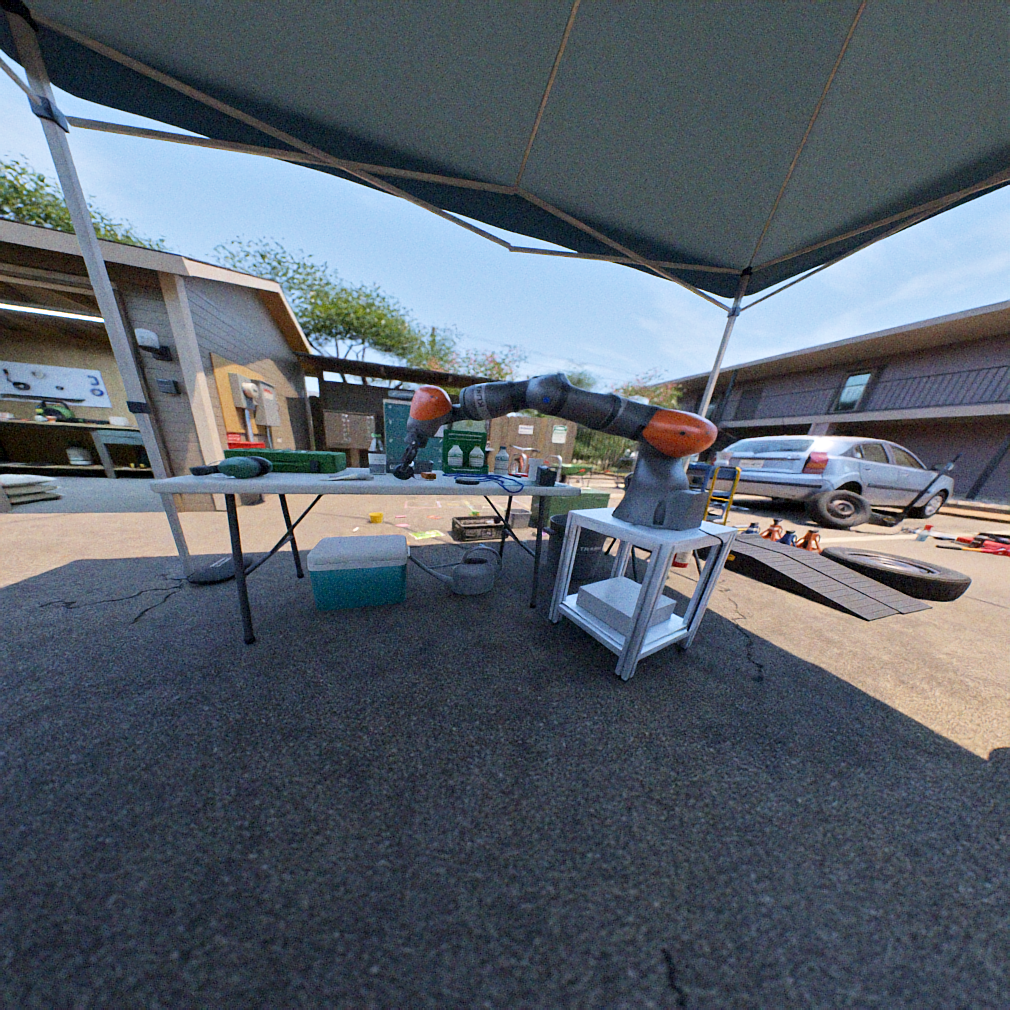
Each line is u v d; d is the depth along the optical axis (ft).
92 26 2.757
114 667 2.802
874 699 2.973
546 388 2.531
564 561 3.591
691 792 2.043
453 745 2.265
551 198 4.306
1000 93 2.977
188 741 2.178
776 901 1.557
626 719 2.578
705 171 4.072
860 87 3.263
